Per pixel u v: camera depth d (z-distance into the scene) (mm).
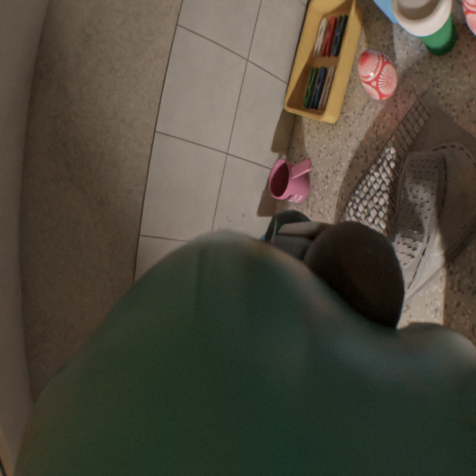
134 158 438
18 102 266
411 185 311
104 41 355
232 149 521
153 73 412
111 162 420
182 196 497
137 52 388
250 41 471
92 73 362
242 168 545
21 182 342
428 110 307
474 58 255
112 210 443
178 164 475
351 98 447
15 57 217
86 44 342
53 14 299
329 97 436
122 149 423
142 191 462
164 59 413
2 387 251
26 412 373
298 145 562
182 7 392
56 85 337
